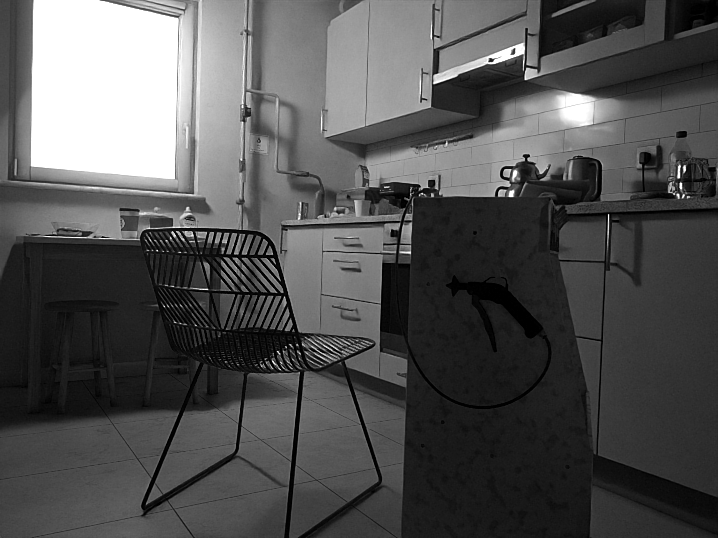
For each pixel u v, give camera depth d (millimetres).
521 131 2899
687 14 1992
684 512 1686
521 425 997
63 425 2384
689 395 1619
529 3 2446
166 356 3419
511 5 2530
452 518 1040
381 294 2852
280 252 3726
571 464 971
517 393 999
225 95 3541
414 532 1064
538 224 983
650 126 2341
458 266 1030
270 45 3679
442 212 1038
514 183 2684
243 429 2406
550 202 976
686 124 2221
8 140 3019
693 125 2199
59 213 3097
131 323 3310
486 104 3102
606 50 2142
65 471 1910
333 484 1874
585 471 963
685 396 1628
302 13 3785
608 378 1827
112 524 1562
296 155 3803
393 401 2872
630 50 2071
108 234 3228
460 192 3262
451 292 1034
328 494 1796
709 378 1575
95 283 3203
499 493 1012
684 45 2001
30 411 2529
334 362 1631
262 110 3669
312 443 2261
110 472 1913
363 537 1534
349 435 2372
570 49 2273
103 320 2664
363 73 3505
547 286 980
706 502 1636
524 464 997
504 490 1009
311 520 1621
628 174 2418
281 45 3718
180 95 3449
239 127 3595
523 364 995
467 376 1027
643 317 1733
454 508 1039
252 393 3000
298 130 3803
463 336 1029
